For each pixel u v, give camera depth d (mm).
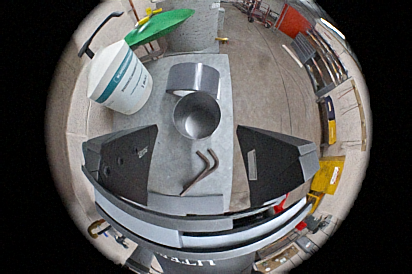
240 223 52
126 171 51
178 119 206
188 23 425
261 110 1173
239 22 1416
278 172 51
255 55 1271
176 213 243
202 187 264
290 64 1289
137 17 152
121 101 192
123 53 115
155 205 244
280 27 1049
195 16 365
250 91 1197
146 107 287
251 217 50
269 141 65
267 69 1245
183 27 460
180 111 210
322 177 681
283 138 56
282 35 1462
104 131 301
